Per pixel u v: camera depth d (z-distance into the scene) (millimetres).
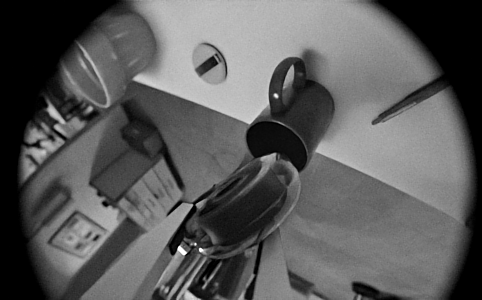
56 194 1807
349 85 220
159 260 92
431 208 1114
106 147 2198
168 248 100
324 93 232
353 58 196
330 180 1426
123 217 2304
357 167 301
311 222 2004
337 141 286
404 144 234
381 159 268
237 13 218
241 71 280
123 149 2428
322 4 170
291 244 2720
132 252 91
